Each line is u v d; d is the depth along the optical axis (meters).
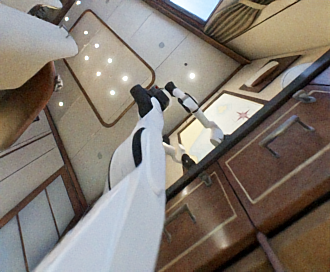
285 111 0.313
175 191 0.395
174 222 0.321
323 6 0.567
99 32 2.468
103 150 1.919
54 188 1.707
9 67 0.427
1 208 1.309
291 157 0.235
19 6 0.635
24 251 1.201
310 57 0.711
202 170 0.378
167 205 0.381
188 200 0.337
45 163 1.867
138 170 0.187
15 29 0.425
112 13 2.429
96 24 2.548
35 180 1.651
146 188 0.168
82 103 2.277
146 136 0.274
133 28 2.155
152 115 0.468
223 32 1.254
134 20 2.181
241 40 1.168
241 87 1.028
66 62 2.588
